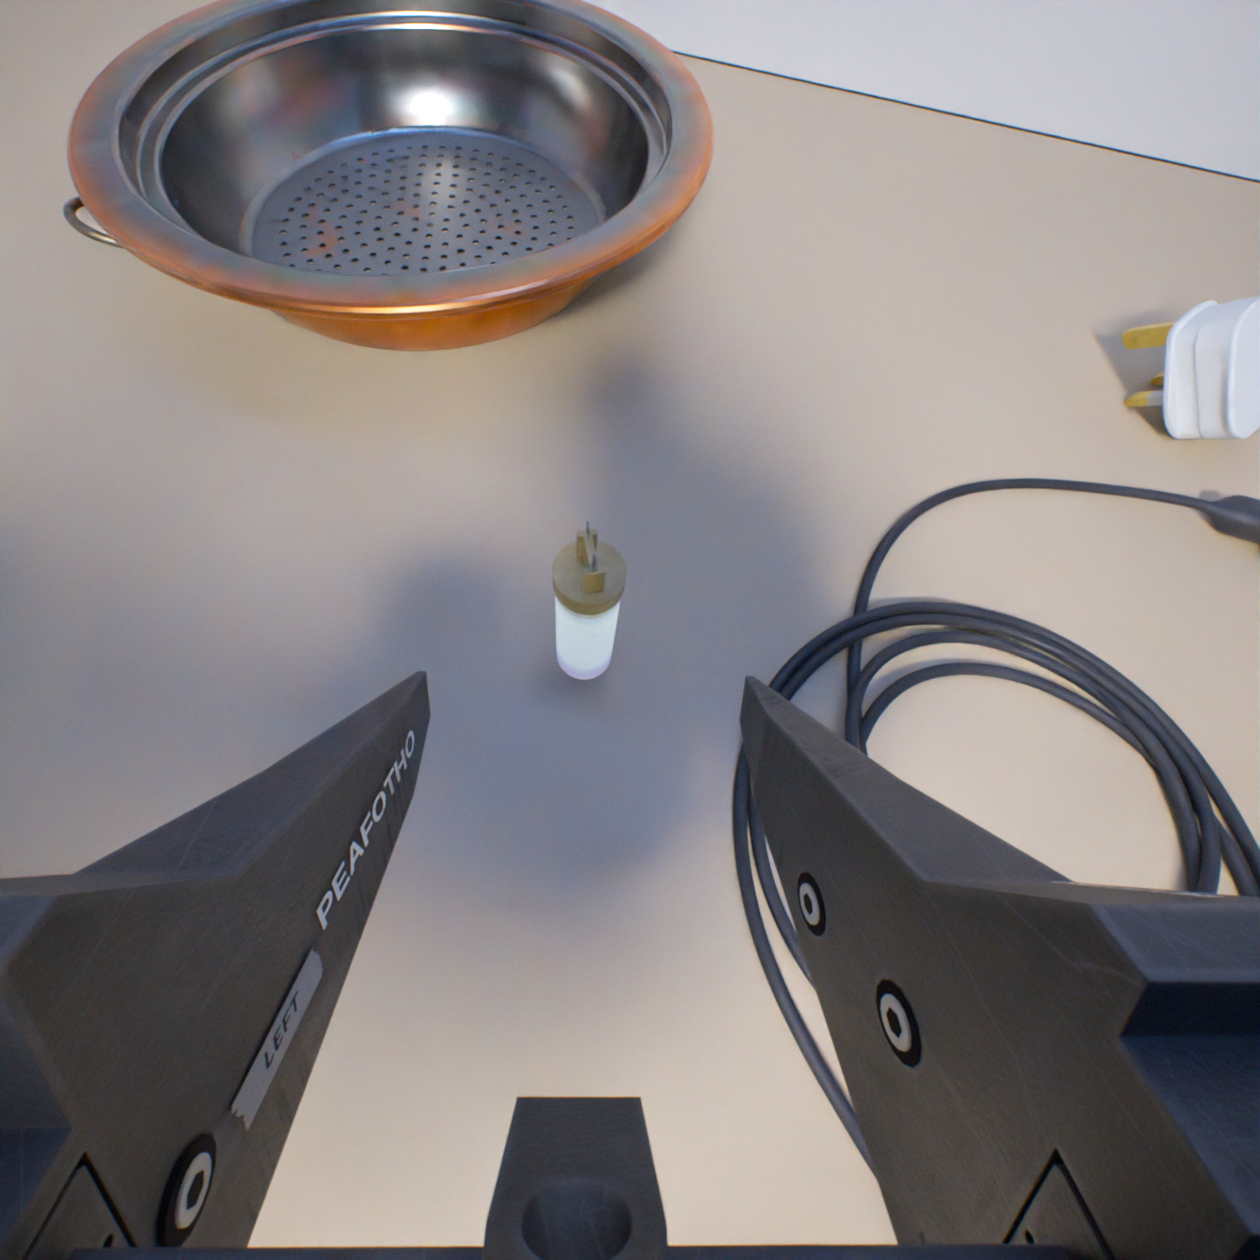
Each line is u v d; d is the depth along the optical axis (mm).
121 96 256
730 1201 147
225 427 248
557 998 164
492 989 164
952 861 73
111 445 241
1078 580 234
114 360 261
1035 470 259
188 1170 63
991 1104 61
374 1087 154
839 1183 150
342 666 204
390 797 106
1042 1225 54
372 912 171
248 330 274
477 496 238
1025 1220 56
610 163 322
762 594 224
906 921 73
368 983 164
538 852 181
